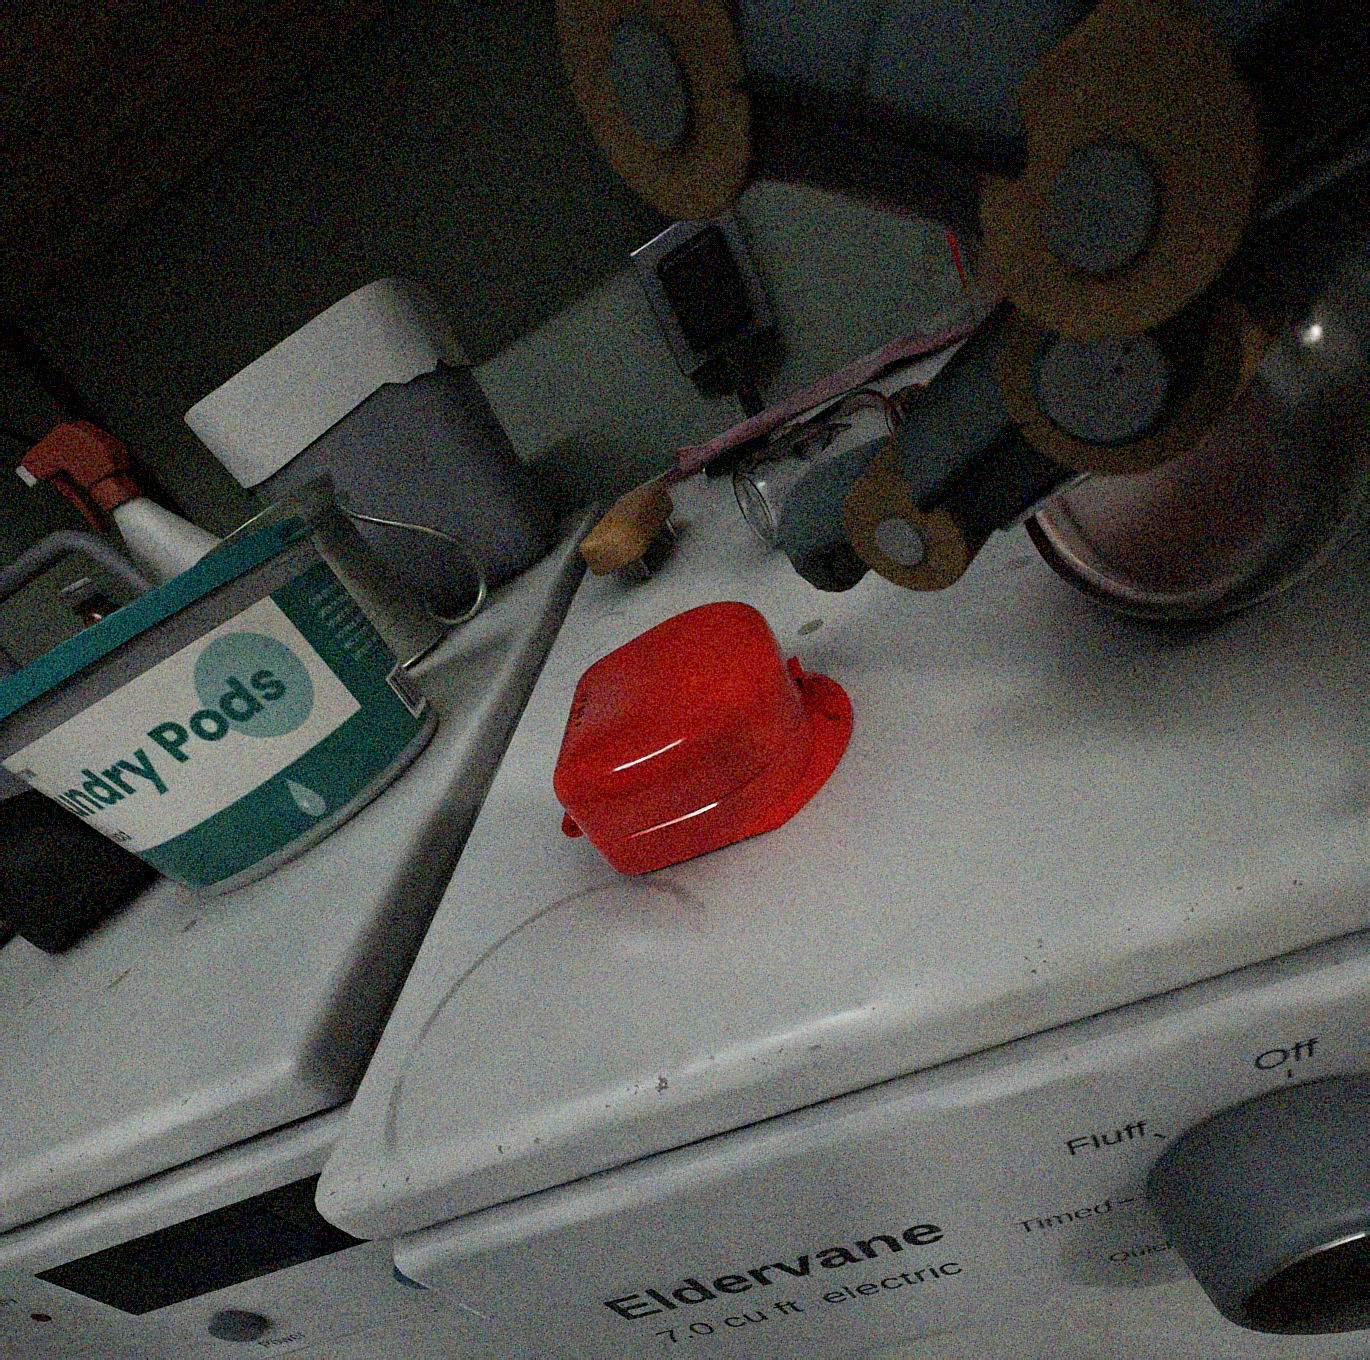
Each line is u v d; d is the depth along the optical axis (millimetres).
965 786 143
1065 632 168
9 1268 227
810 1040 118
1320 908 102
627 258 749
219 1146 197
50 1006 308
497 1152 133
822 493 85
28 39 460
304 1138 195
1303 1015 113
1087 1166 138
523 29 650
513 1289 160
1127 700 140
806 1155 132
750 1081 122
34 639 959
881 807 151
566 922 175
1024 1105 125
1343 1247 112
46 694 332
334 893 250
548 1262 153
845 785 163
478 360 796
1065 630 168
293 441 537
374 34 648
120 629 241
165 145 632
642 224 733
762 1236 150
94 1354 269
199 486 859
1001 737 150
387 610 502
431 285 755
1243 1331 204
